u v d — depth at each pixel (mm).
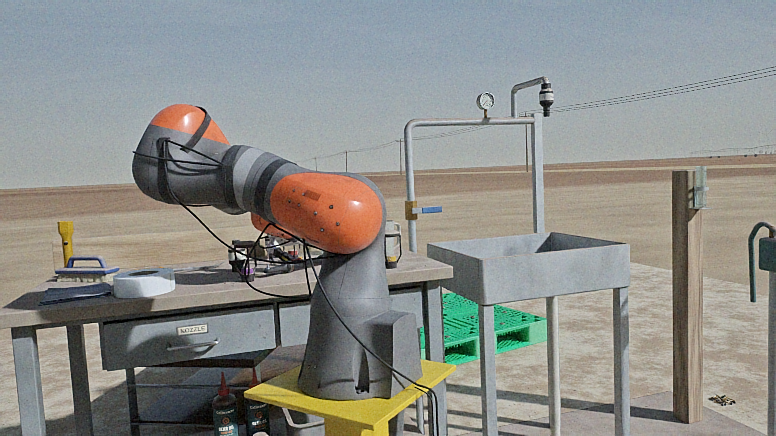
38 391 1433
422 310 1770
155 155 1161
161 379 3378
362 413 1018
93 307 1416
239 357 2359
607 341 3703
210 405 2559
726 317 4126
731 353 3372
